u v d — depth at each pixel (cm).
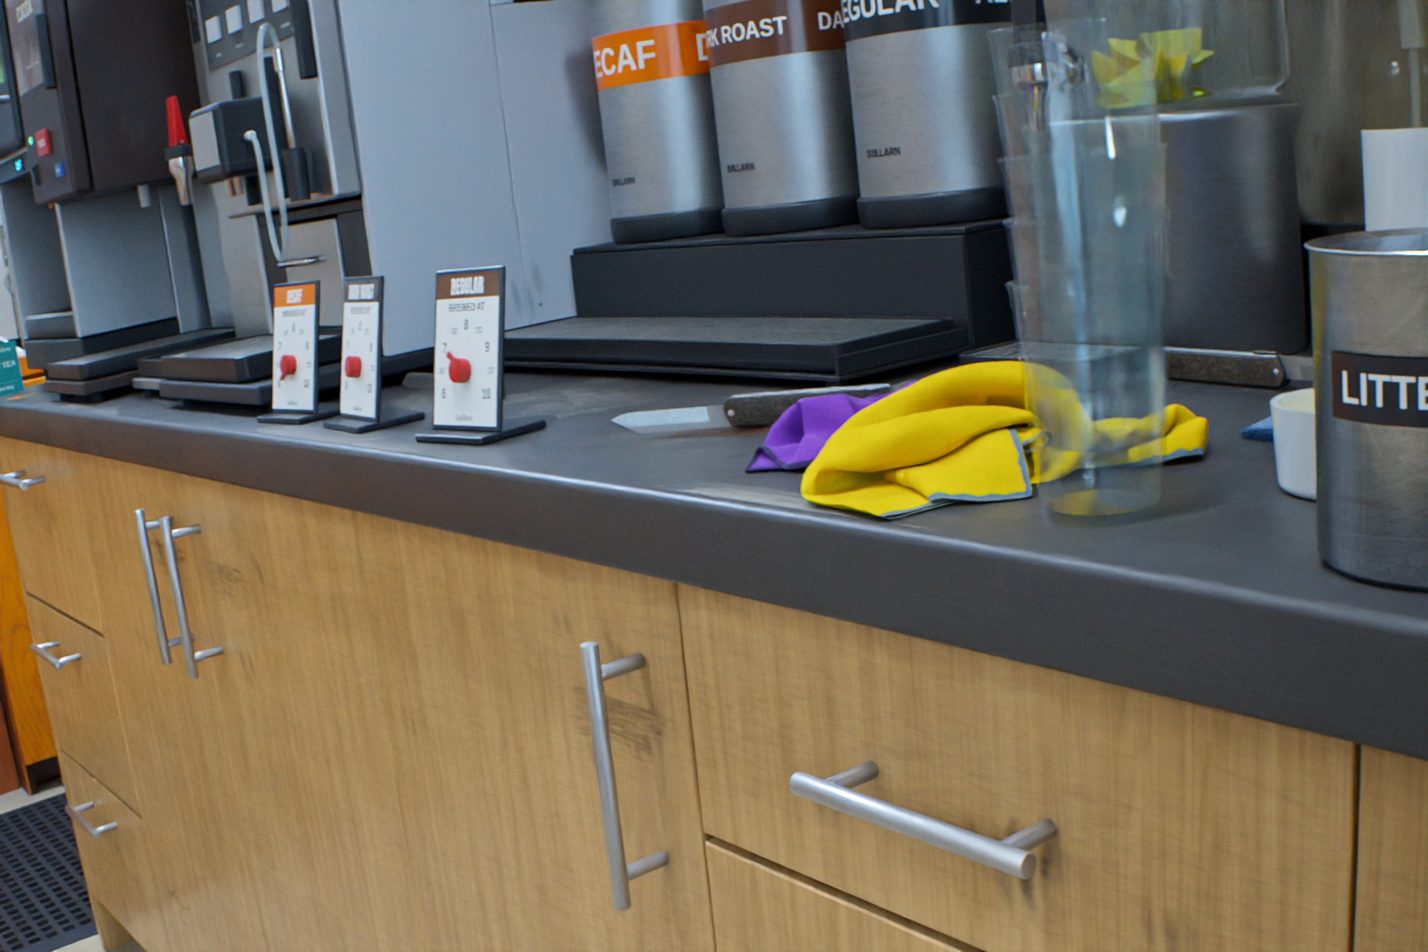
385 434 133.0
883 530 78.7
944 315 128.4
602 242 175.6
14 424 227.3
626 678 106.2
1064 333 117.6
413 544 128.2
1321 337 59.6
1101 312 113.6
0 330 411.6
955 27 124.9
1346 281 57.0
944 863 84.2
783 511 85.1
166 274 228.6
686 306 156.9
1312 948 65.1
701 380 136.6
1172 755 69.3
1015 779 78.1
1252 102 123.5
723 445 105.7
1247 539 68.0
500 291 119.0
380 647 138.8
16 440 238.0
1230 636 62.4
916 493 83.5
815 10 139.7
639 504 95.7
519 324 171.5
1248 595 61.3
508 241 168.9
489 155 165.8
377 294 134.5
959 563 74.5
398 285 162.6
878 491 85.0
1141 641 66.4
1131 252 110.7
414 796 140.9
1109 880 74.3
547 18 166.8
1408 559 57.7
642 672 104.4
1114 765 72.3
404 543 129.5
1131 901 73.5
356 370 138.0
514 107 166.5
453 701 129.3
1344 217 119.5
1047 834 76.2
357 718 147.4
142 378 196.9
